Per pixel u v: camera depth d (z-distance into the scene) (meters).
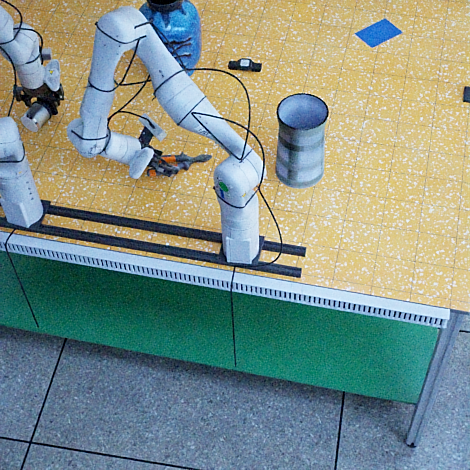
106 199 2.336
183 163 2.375
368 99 2.530
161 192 2.344
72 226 2.284
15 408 2.910
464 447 2.765
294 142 2.202
